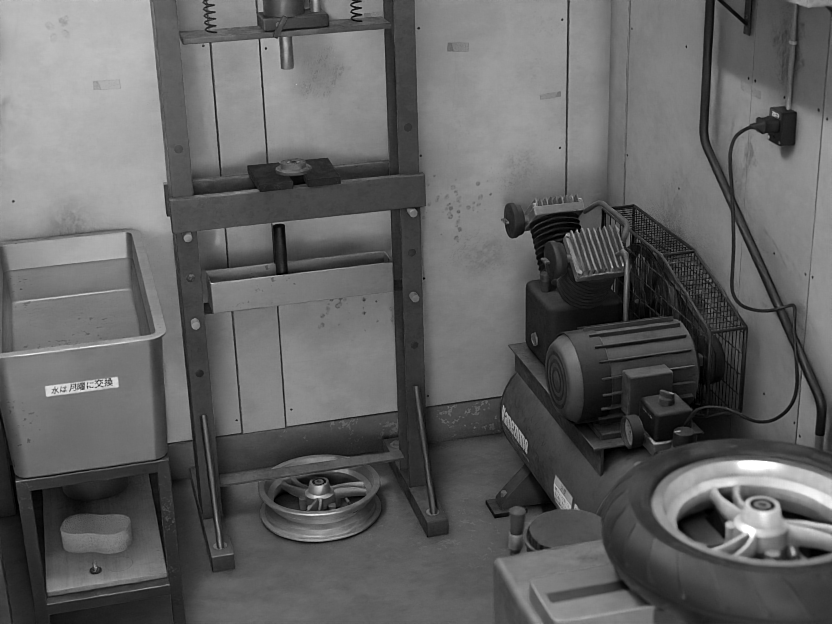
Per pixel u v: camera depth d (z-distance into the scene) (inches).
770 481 76.31
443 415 141.09
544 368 121.33
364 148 129.08
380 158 129.82
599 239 114.98
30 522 105.79
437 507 127.13
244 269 122.24
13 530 128.43
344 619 114.27
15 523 129.56
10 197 122.42
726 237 113.22
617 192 134.16
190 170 114.43
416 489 130.22
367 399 138.45
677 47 117.76
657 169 124.77
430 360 138.68
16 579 120.95
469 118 130.64
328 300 133.59
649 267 121.77
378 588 118.25
